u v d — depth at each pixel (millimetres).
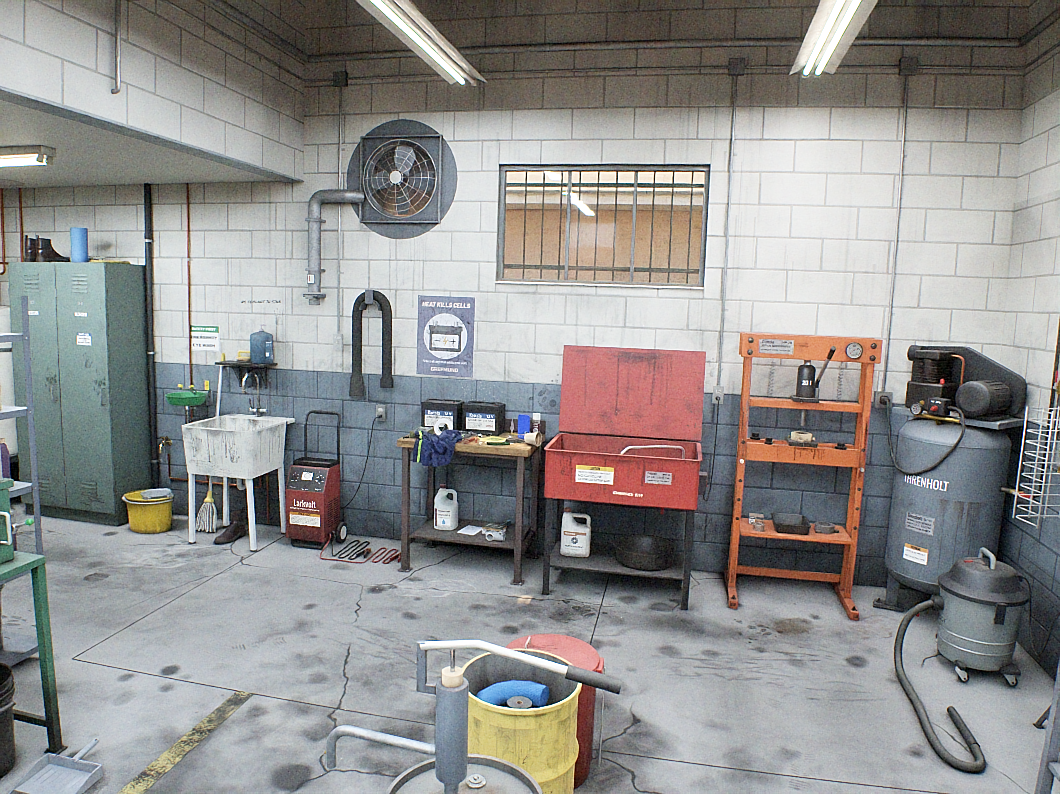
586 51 4687
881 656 3745
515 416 5087
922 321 4466
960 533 3916
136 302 5458
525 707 2135
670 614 4229
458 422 4989
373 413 5304
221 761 2721
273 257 5321
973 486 3874
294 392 5417
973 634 3429
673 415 4715
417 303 5134
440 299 5090
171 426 5681
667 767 2797
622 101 4680
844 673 3562
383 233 5122
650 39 4595
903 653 3779
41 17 2938
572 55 4708
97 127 3478
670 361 4724
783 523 4585
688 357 4702
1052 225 3795
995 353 4398
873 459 4627
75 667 3340
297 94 5027
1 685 2490
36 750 2698
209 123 4112
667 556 4392
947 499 3924
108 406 5252
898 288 4472
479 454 4580
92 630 3723
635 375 4768
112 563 4665
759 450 4373
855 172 4443
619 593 4521
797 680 3489
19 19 2834
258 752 2792
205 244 5425
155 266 5538
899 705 3264
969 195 4321
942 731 3051
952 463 3895
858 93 4382
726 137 4575
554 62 4737
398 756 2814
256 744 2842
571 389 4851
